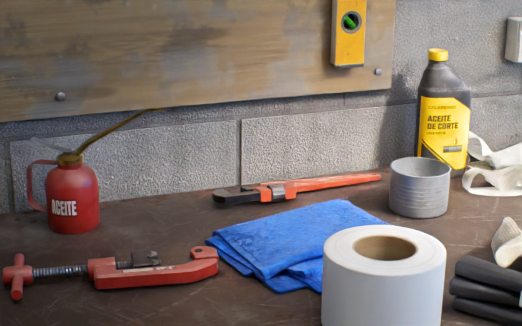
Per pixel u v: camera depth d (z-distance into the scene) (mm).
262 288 1267
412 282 1091
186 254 1362
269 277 1275
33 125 1465
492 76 1811
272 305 1221
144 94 1508
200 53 1527
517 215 1553
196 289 1256
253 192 1546
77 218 1407
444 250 1153
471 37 1763
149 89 1509
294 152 1679
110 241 1395
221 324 1167
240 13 1534
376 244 1193
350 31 1600
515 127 1873
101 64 1463
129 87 1494
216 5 1513
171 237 1419
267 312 1202
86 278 1273
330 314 1139
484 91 1814
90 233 1421
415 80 1740
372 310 1098
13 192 1488
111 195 1559
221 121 1604
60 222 1406
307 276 1275
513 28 1765
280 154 1668
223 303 1221
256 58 1572
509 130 1869
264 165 1662
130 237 1413
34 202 1450
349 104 1697
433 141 1676
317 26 1600
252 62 1571
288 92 1617
